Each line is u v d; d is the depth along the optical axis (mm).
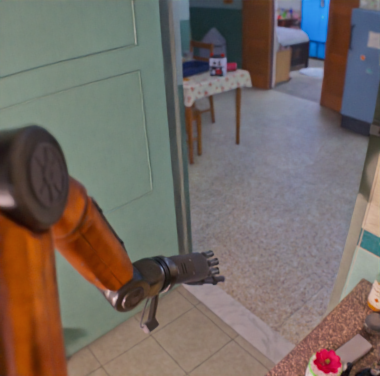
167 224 1827
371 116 3589
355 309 944
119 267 493
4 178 264
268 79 5186
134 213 1645
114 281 501
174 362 1677
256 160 3405
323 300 1953
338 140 3721
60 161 330
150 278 577
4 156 267
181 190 1852
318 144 3653
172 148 1701
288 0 7644
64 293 1535
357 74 3529
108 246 457
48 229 319
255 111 4527
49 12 1056
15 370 258
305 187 2966
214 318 1898
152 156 1590
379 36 3172
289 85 5481
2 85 1049
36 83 1123
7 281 267
